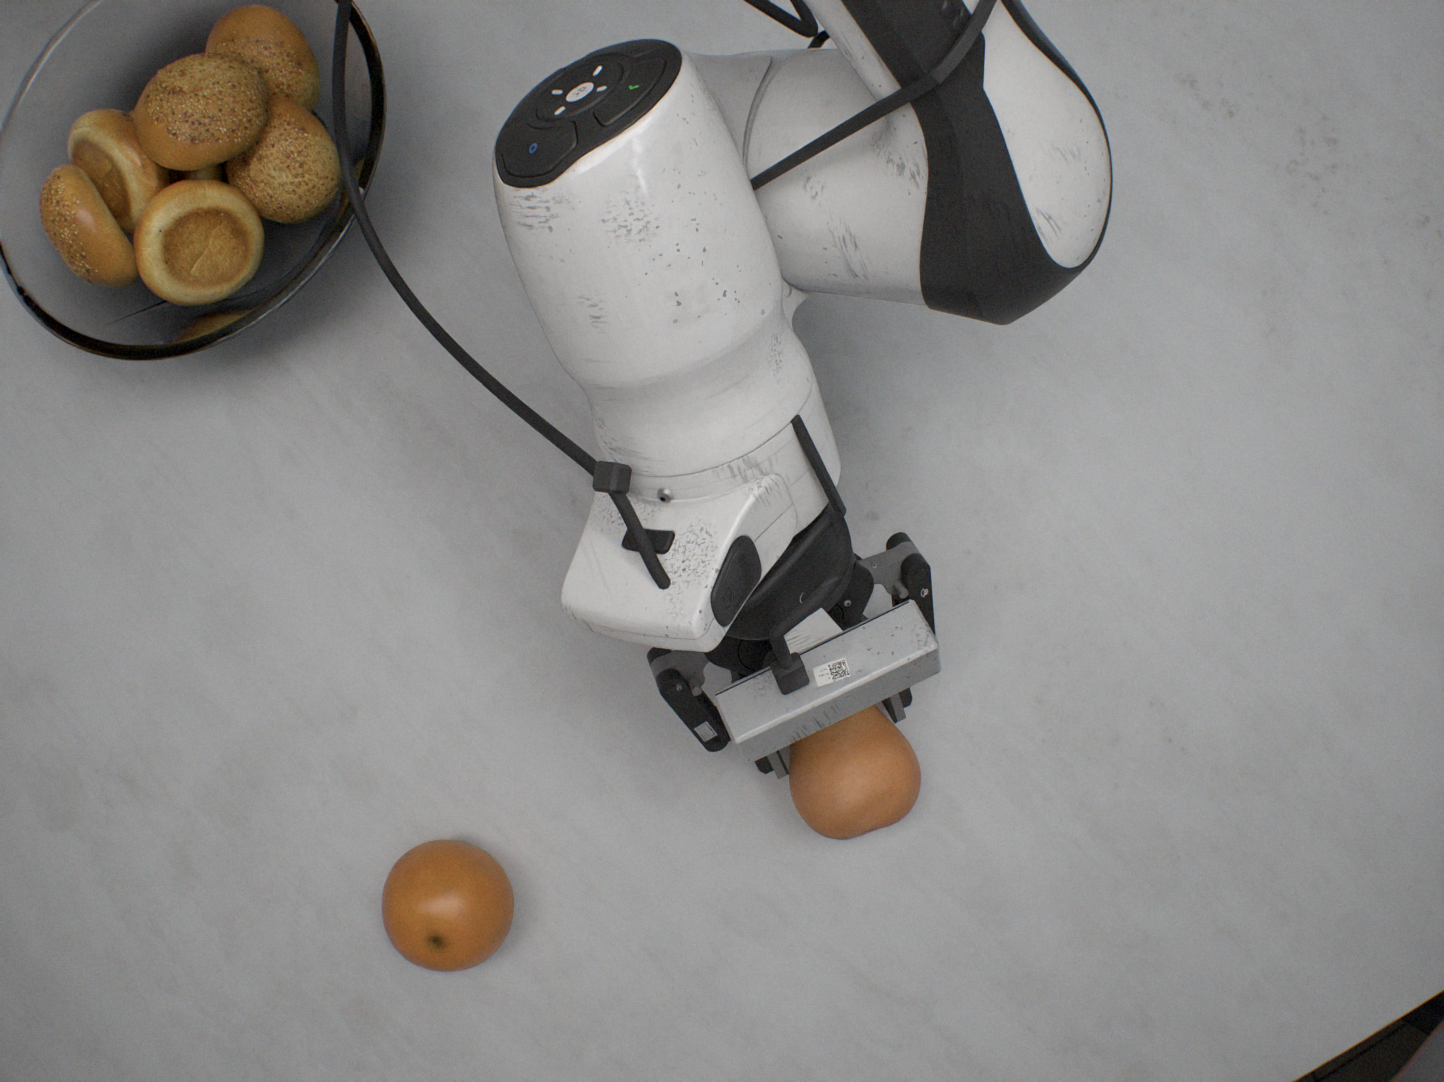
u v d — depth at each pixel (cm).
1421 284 60.8
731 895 57.8
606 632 39.5
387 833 58.0
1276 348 60.4
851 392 60.0
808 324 60.3
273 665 58.7
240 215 55.2
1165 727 58.6
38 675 58.5
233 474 59.5
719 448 37.7
